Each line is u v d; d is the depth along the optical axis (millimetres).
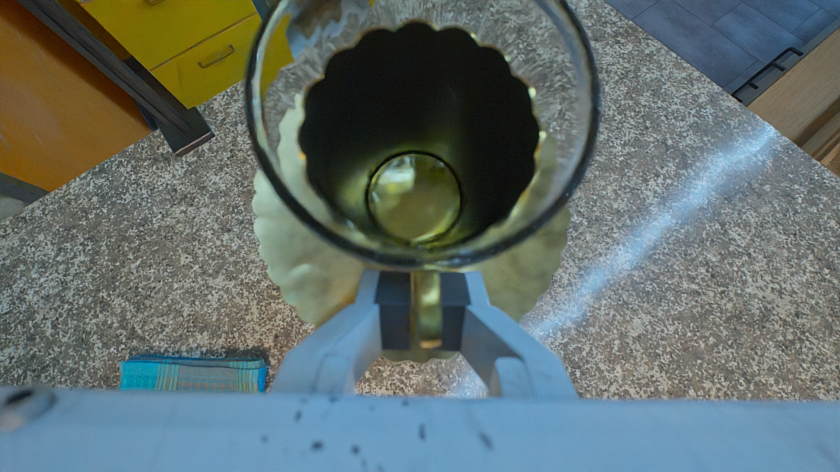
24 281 398
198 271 396
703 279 376
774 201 403
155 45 1155
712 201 405
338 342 67
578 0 515
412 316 122
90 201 429
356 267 125
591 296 373
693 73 466
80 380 361
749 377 343
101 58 326
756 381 342
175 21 1138
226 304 382
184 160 444
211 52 1291
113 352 369
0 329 380
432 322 58
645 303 369
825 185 407
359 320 73
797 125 667
